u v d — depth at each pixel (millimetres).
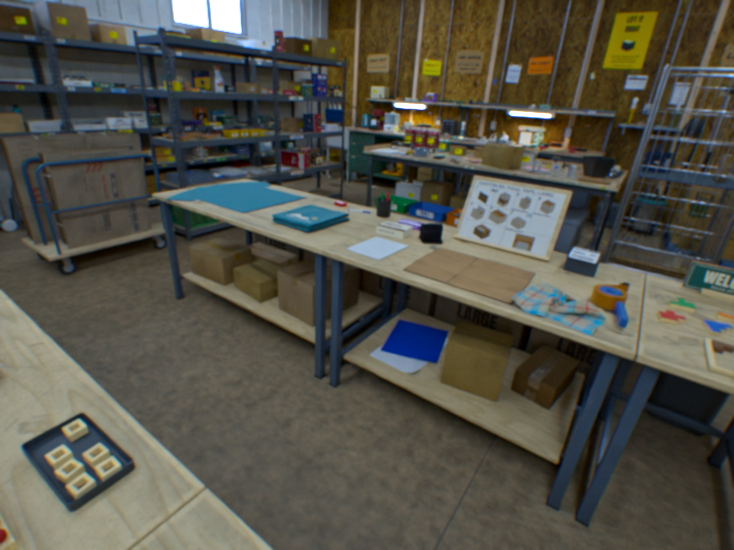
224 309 2700
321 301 1897
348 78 7008
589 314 1284
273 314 2313
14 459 703
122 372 2056
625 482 1595
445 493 1516
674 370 1071
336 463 1617
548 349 1912
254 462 1601
